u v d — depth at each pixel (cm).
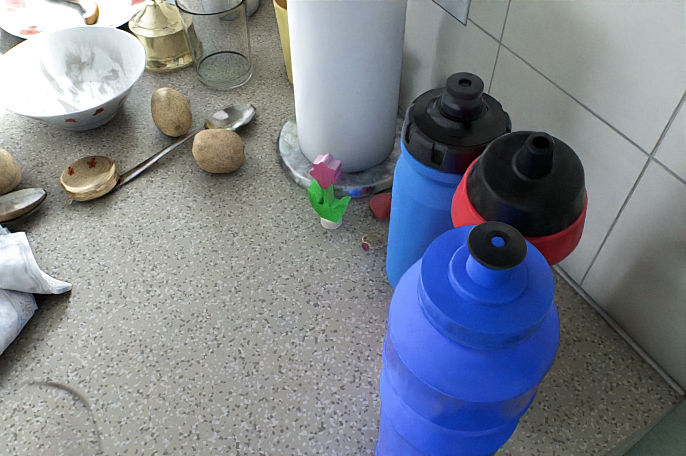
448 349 22.9
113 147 61.4
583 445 41.4
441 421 25.9
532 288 22.7
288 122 62.0
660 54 34.5
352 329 47.5
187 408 43.3
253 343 46.7
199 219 55.0
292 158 58.5
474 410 24.2
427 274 23.1
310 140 55.7
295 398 43.7
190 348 46.4
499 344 22.0
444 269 23.3
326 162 48.2
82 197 55.5
